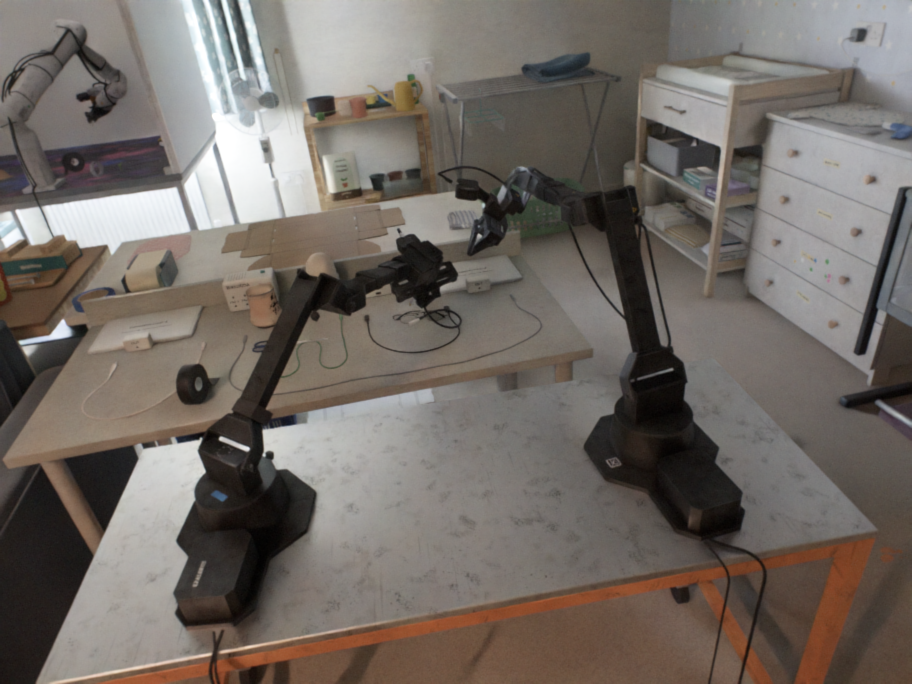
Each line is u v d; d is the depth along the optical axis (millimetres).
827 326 2448
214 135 3240
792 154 2430
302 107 3731
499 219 1327
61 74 3056
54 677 789
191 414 1265
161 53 2501
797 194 2479
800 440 2101
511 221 4095
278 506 957
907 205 1827
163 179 2494
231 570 842
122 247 2195
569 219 1016
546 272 3435
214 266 1956
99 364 1480
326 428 1183
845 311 2340
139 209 3744
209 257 2029
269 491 939
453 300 1597
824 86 2603
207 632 825
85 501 1335
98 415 1293
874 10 2455
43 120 3138
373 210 2282
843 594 932
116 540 983
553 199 1126
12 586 1231
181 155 2529
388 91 3769
